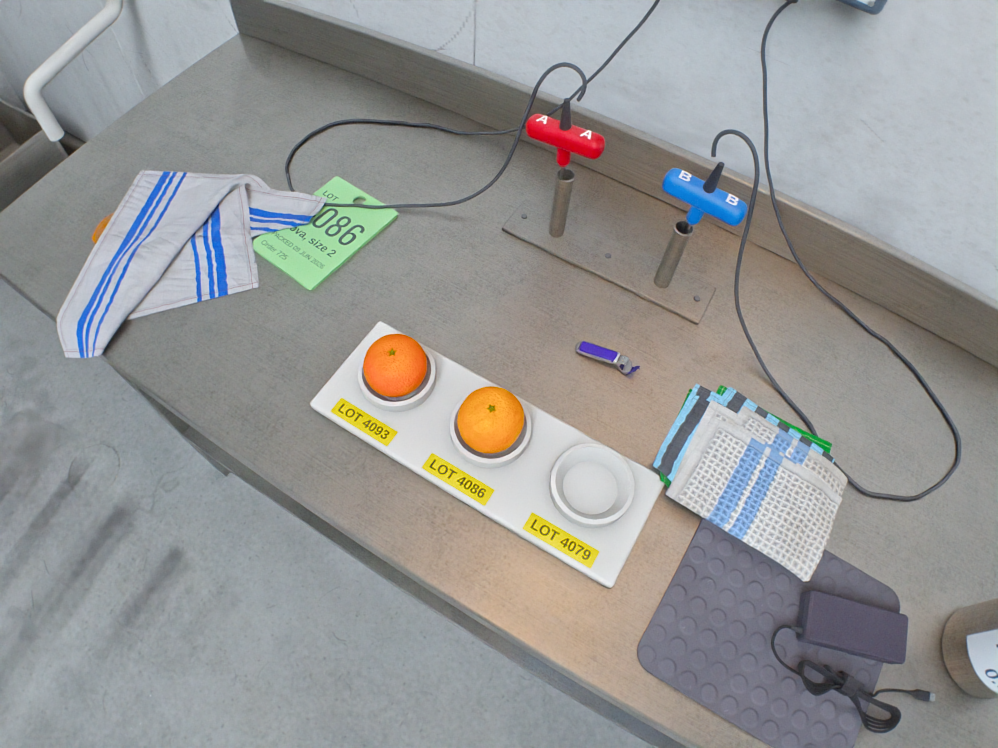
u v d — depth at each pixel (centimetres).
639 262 70.5
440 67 78.8
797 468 56.8
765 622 50.9
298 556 137.6
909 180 62.4
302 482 56.6
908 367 65.1
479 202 75.3
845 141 63.5
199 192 75.1
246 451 57.9
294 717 120.2
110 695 119.6
